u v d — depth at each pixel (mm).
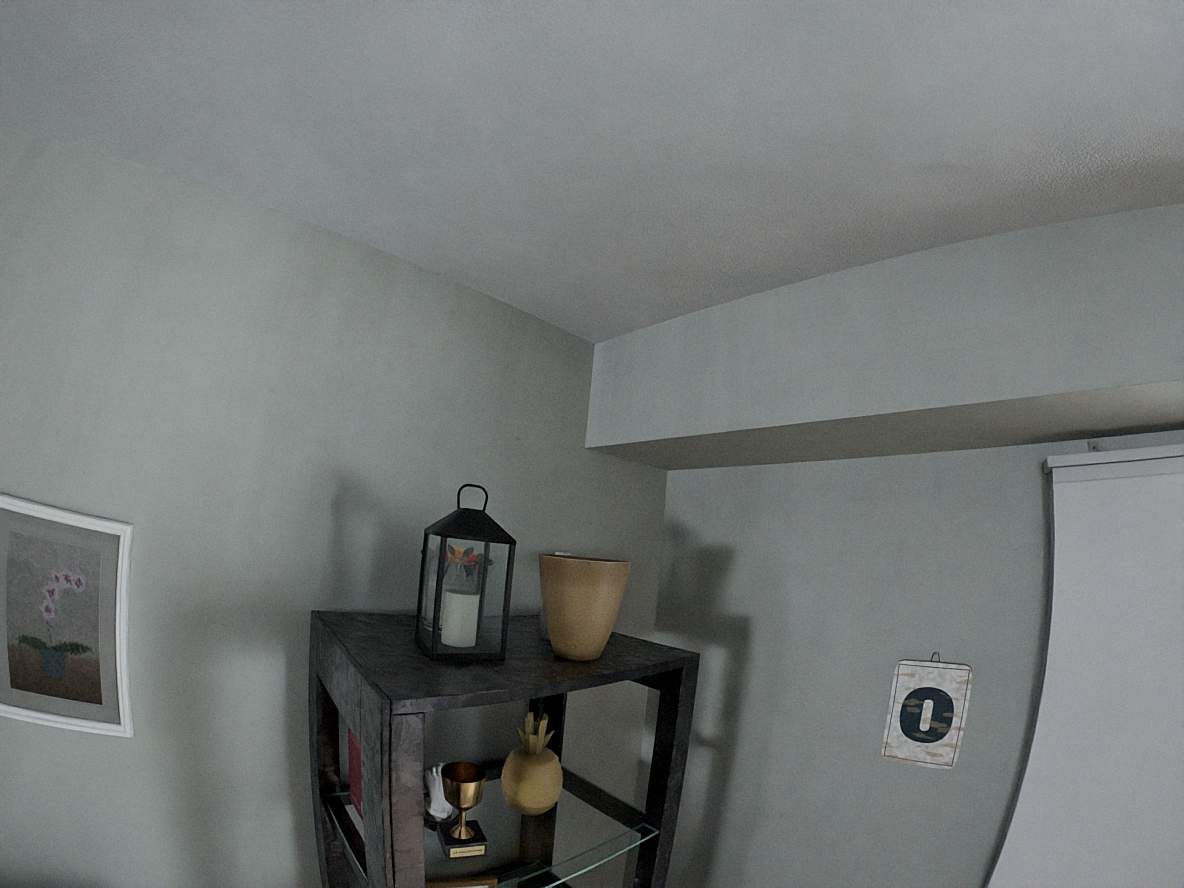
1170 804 250
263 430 675
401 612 826
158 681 487
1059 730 490
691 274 870
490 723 928
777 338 852
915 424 707
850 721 868
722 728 1097
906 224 603
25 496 362
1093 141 304
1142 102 208
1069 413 522
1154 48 139
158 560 525
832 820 810
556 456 1133
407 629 707
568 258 858
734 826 978
